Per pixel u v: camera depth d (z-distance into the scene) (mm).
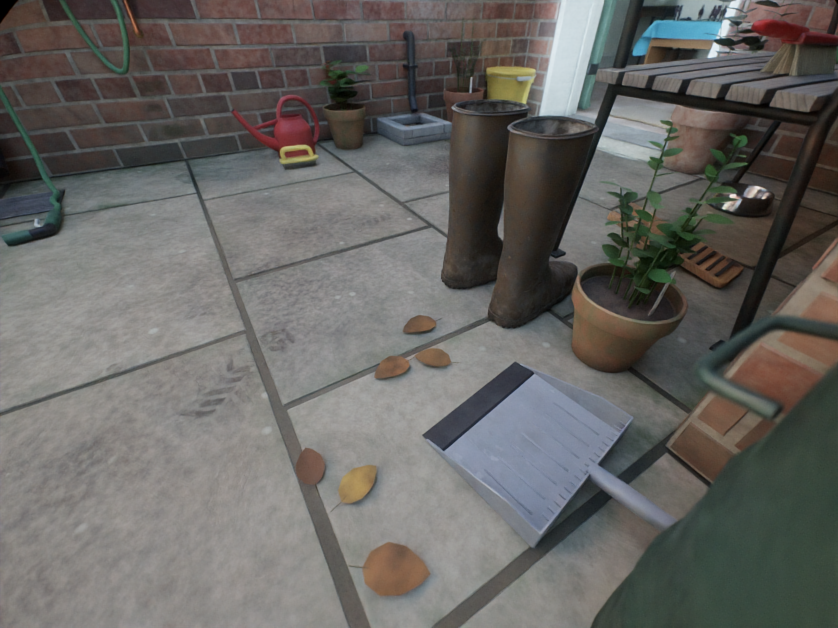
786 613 136
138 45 1363
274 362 698
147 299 847
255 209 1230
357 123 1690
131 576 438
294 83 1681
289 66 1637
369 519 485
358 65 1777
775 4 1226
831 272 342
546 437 573
